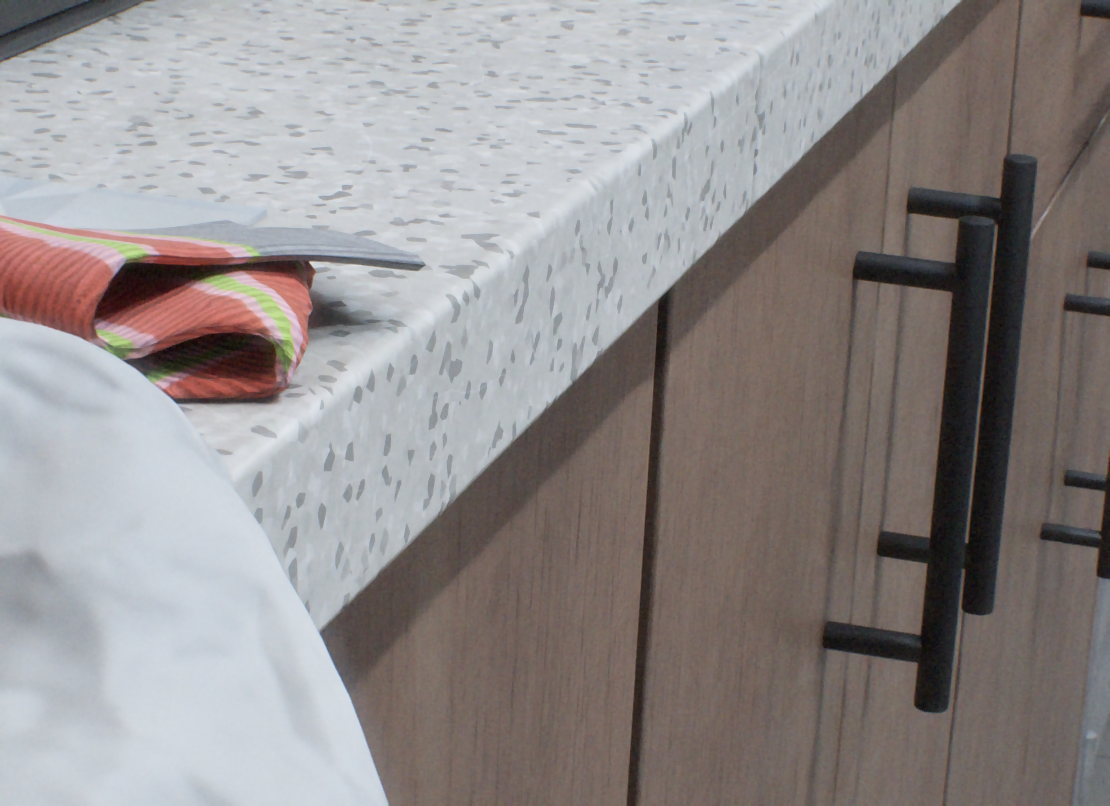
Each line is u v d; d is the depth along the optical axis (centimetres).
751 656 92.4
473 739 64.4
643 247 64.4
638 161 63.0
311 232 50.6
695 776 86.9
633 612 76.8
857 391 104.0
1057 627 183.7
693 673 84.7
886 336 108.3
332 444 47.3
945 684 103.3
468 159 61.3
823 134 81.7
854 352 102.4
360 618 56.2
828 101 81.7
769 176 75.7
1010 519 152.2
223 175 59.2
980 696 150.4
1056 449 169.0
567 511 69.3
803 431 95.5
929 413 120.7
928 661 103.1
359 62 69.5
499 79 68.4
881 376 108.4
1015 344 109.1
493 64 69.9
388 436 49.9
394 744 59.2
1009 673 161.6
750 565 90.3
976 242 98.5
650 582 78.7
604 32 74.4
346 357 48.6
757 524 90.5
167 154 60.5
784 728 99.4
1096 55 162.9
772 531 92.8
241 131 62.6
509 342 55.8
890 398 110.9
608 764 76.5
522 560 66.2
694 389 80.0
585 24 74.9
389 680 58.3
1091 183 168.5
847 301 99.8
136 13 73.7
